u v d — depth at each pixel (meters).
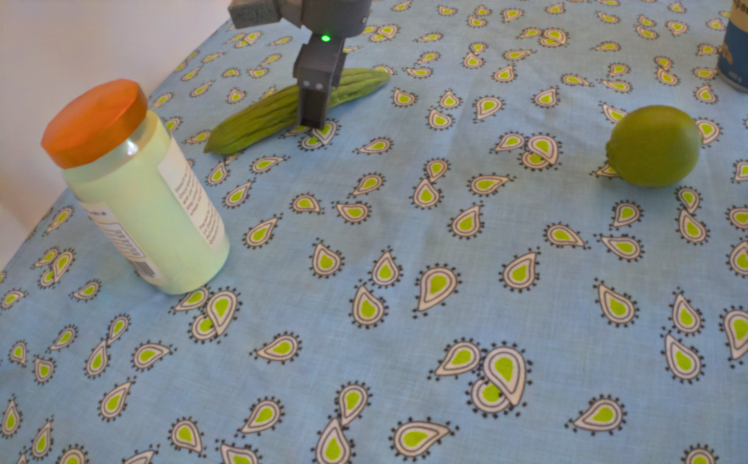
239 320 0.328
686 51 0.442
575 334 0.276
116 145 0.253
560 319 0.284
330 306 0.322
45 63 0.430
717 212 0.308
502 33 0.514
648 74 0.425
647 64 0.436
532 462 0.234
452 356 0.283
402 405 0.269
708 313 0.263
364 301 0.320
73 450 0.281
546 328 0.282
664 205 0.322
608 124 0.387
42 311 0.370
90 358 0.329
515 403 0.257
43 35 0.420
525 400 0.257
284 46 0.587
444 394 0.269
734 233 0.294
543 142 0.387
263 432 0.272
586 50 0.467
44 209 0.461
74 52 0.461
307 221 0.377
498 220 0.343
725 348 0.246
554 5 0.543
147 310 0.349
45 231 0.443
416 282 0.322
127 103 0.254
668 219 0.314
